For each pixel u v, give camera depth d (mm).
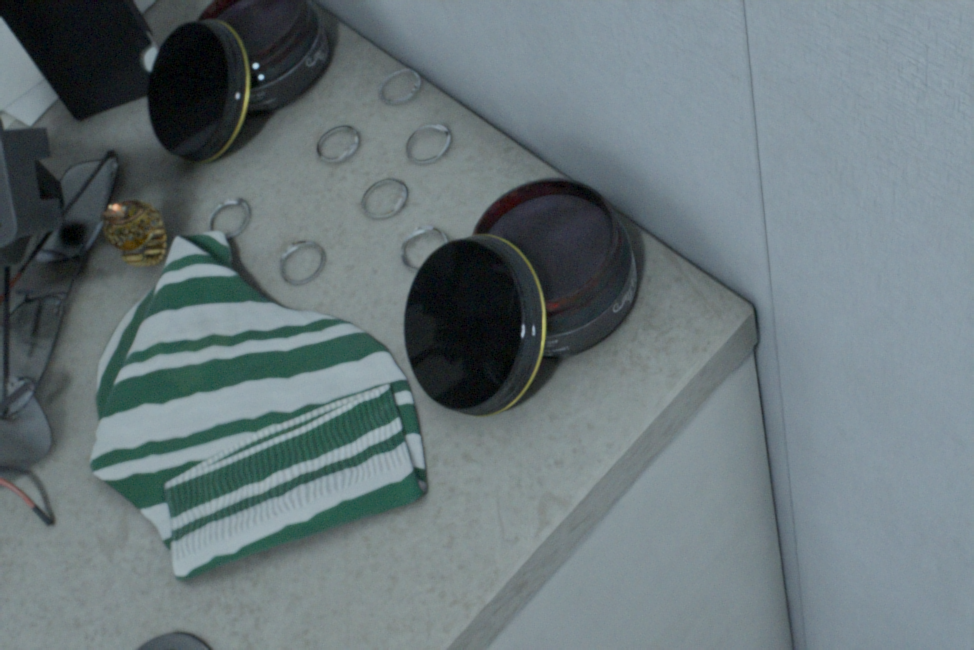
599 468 372
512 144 452
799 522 558
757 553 577
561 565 391
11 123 485
